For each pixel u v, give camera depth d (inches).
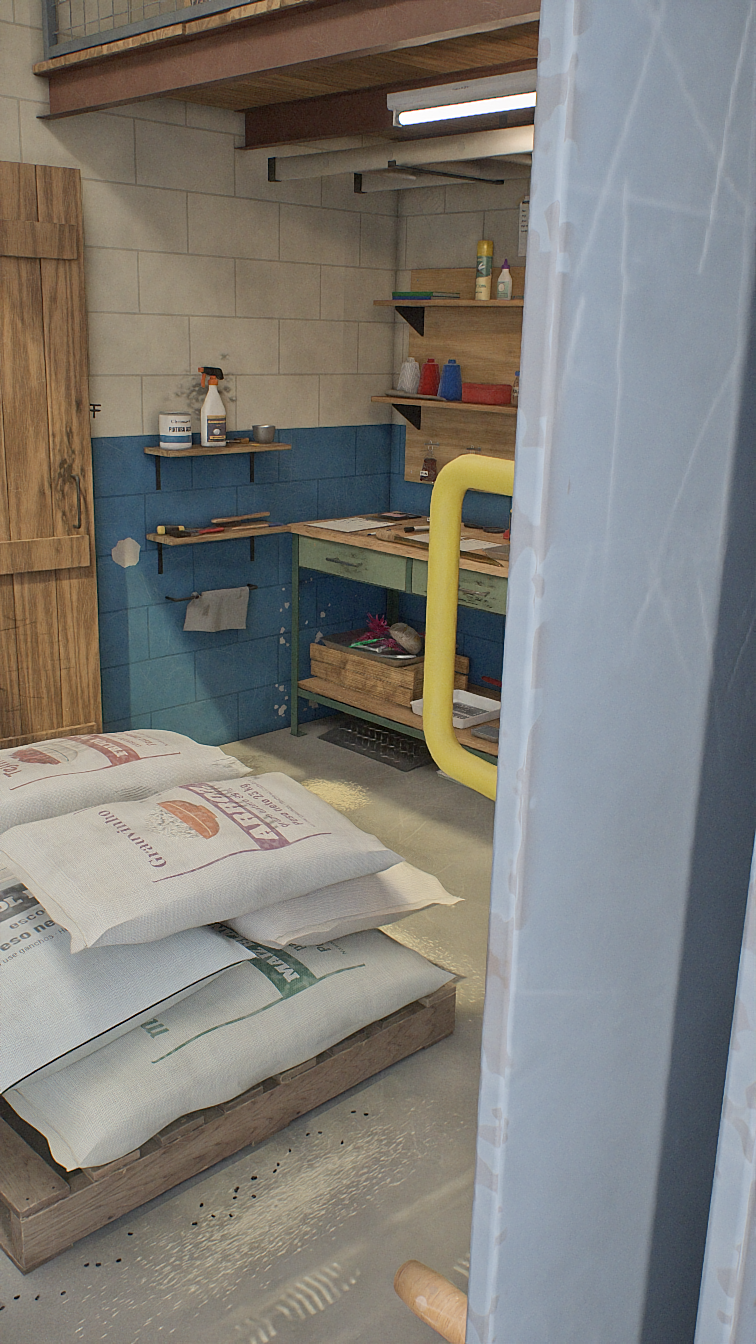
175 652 171.24
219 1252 81.73
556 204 4.01
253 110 157.73
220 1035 87.24
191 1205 86.12
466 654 188.44
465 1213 86.07
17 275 137.71
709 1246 4.30
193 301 160.83
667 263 4.49
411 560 160.95
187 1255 81.49
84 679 154.72
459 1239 83.59
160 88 125.48
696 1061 6.16
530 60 124.79
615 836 5.12
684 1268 6.63
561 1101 5.28
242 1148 92.23
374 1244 82.92
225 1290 78.62
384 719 170.64
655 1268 6.36
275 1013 90.91
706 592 5.22
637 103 4.16
